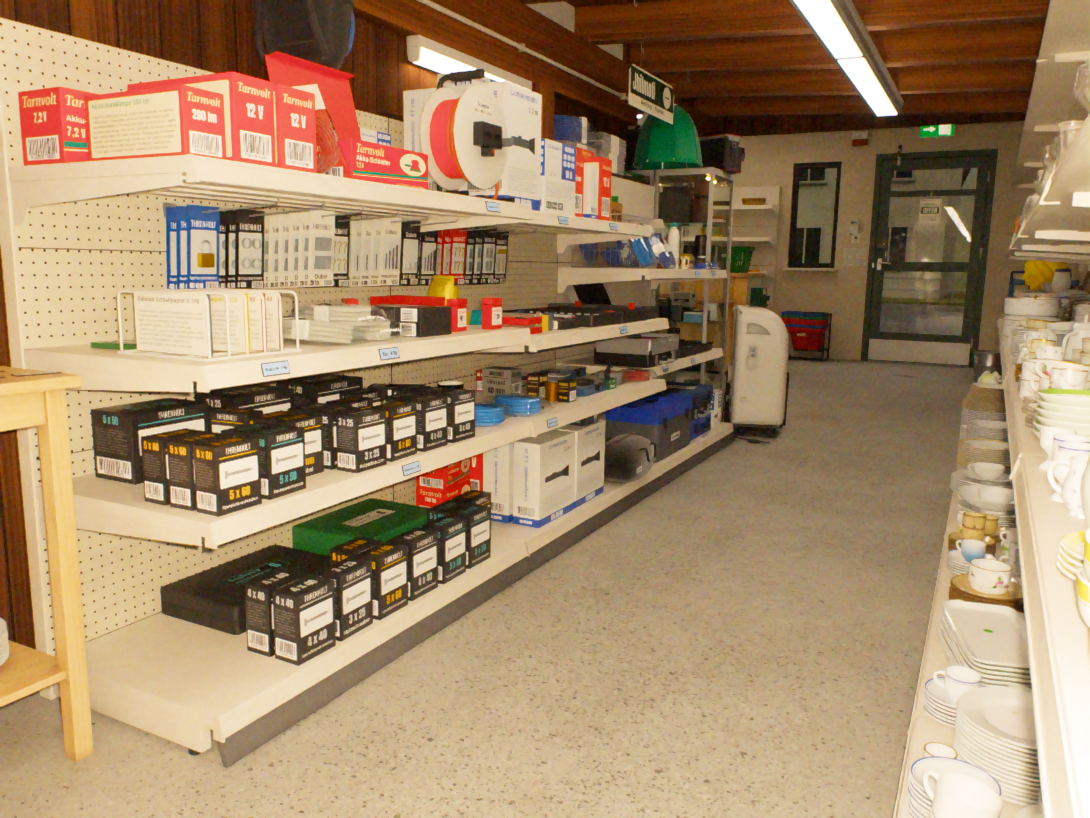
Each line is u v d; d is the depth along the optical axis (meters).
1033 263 6.521
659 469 3.687
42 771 1.583
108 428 1.793
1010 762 1.252
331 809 1.486
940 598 2.073
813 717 1.819
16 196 1.659
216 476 1.551
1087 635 0.694
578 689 1.923
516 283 3.468
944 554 2.413
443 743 1.697
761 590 2.536
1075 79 2.702
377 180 1.957
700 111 5.835
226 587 2.044
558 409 2.808
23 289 1.703
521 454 2.767
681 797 1.536
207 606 1.967
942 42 4.037
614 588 2.533
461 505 2.471
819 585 2.583
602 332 2.973
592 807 1.503
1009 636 1.670
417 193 1.977
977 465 3.063
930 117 5.447
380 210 2.331
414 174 2.078
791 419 5.464
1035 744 1.240
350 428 1.895
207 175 1.445
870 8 3.517
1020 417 1.749
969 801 1.097
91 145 1.567
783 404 4.806
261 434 1.673
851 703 1.880
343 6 2.180
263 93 1.585
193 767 1.603
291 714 1.746
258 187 1.545
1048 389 1.403
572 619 2.305
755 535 3.061
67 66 1.742
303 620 1.798
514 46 3.454
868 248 8.969
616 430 3.789
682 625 2.278
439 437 2.187
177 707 1.641
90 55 1.783
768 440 4.777
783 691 1.929
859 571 2.710
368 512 2.577
